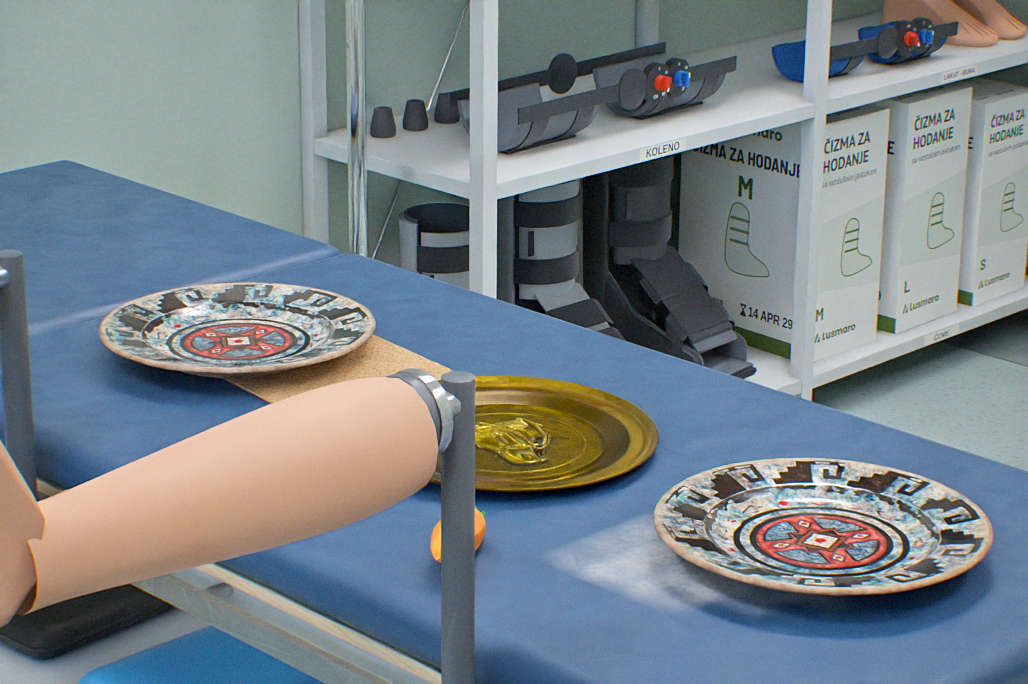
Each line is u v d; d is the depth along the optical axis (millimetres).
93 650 2973
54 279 2938
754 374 4356
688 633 2039
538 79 3990
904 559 2151
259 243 3086
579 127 3897
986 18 4689
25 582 1643
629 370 2650
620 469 2351
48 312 2820
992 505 2304
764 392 2589
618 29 4396
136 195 3292
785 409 2541
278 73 3861
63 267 2984
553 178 3749
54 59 3556
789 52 4353
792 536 2197
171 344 2672
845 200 4368
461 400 1914
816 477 2292
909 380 4627
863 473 2294
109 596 3011
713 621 2061
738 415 2523
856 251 4428
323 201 3950
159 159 3735
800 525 2220
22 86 3528
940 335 4608
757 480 2284
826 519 2234
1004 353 4778
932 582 2062
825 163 4303
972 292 4721
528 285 4130
